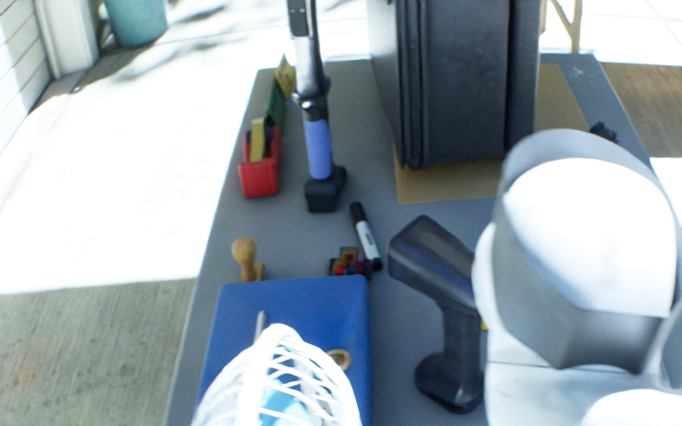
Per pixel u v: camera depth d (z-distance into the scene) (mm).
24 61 2833
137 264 2124
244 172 1027
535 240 258
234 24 3390
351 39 3159
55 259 2166
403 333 865
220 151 2540
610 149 313
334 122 1203
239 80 2932
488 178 1077
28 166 2601
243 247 868
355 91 1278
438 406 790
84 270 2118
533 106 979
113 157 2574
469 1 850
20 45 2772
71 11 2959
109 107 2874
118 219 2292
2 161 2661
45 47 3037
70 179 2495
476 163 1105
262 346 321
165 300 2009
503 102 966
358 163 1114
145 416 1723
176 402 800
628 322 241
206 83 2938
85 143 2674
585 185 255
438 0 842
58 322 1962
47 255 2184
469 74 924
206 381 695
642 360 255
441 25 867
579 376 257
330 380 693
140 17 3188
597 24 3270
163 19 3327
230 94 2847
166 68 3091
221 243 992
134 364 1843
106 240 2217
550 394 259
